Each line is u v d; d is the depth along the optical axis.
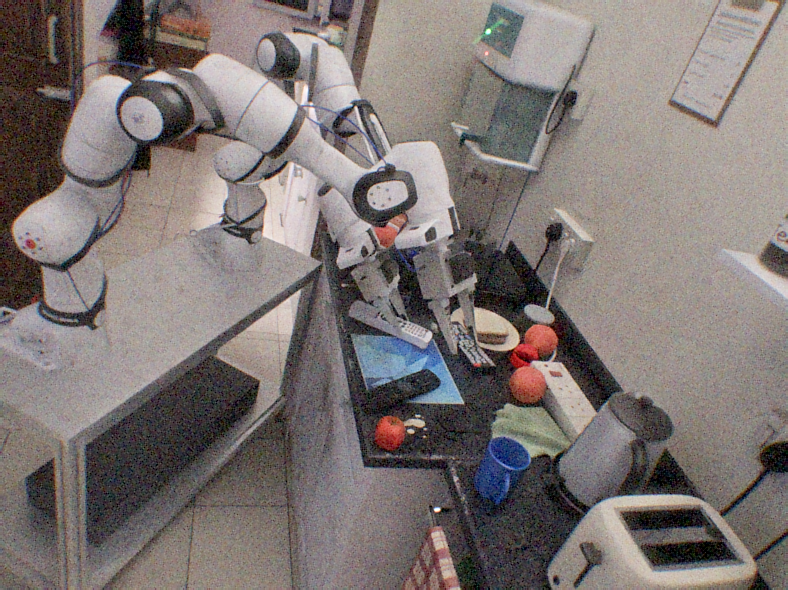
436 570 1.014
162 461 1.688
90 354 1.277
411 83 2.210
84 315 1.218
